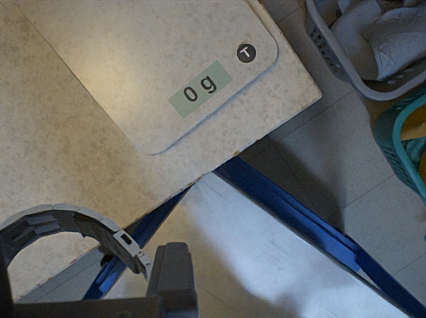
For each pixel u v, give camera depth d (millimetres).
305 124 1118
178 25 338
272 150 1129
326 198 1152
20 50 358
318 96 366
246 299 445
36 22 337
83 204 381
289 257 438
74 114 367
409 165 883
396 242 1174
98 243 387
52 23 337
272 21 356
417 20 890
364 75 962
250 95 365
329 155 1132
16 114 367
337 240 941
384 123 1005
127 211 382
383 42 894
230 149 373
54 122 368
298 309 447
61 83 363
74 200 380
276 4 1068
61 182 377
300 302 446
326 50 985
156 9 336
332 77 1099
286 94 365
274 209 929
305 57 1090
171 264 117
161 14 337
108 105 348
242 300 445
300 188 1147
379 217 1161
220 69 344
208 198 427
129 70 344
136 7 336
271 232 433
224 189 425
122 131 352
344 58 847
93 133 370
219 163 375
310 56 1090
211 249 436
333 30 1003
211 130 370
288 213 930
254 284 442
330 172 1140
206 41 340
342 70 952
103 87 346
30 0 334
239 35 340
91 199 380
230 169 914
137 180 377
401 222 1164
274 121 369
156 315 78
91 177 377
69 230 179
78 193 379
